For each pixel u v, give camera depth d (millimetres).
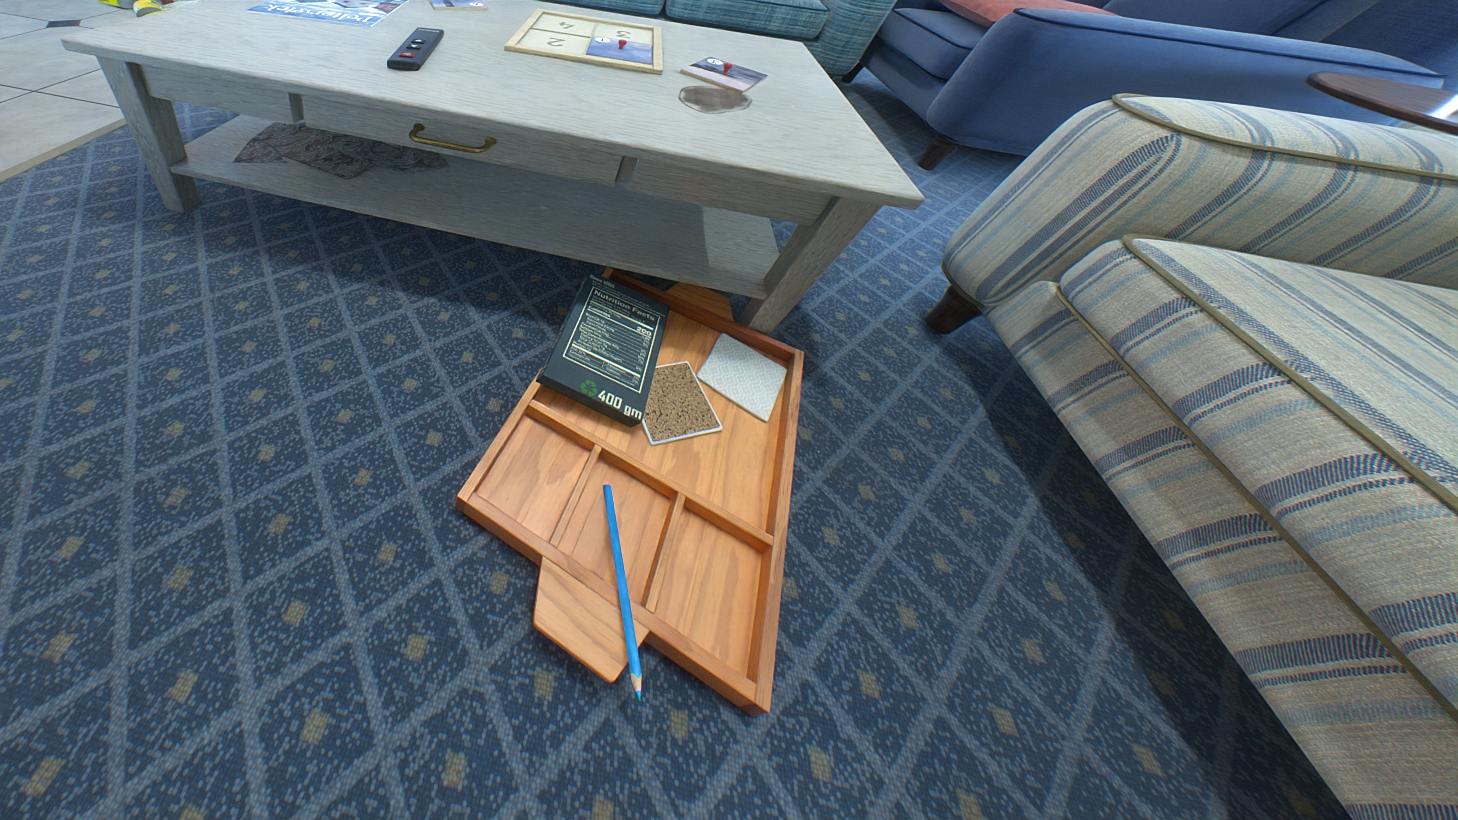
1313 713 358
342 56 715
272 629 438
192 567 469
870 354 779
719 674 421
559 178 924
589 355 656
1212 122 540
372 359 678
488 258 873
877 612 496
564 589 459
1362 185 510
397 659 431
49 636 420
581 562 498
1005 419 704
